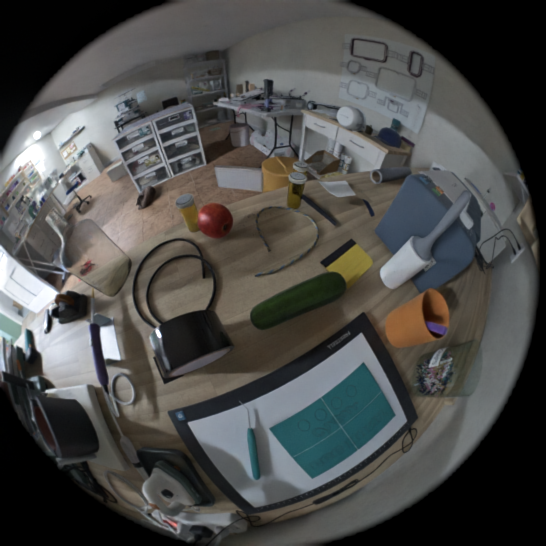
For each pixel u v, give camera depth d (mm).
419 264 192
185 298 277
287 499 88
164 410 183
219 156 2111
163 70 1573
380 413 158
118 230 1494
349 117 665
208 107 2781
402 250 222
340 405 178
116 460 85
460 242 138
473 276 264
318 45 575
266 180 1258
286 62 1052
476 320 196
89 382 182
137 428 157
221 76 2256
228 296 277
